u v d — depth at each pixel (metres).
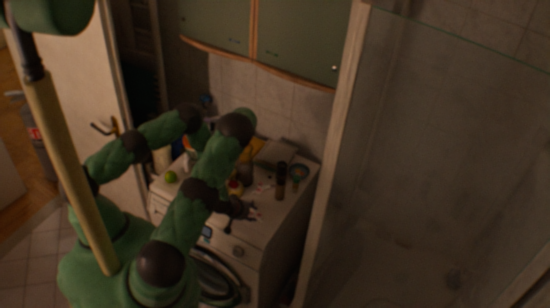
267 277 1.809
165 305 1.007
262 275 1.714
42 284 2.161
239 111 1.102
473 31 1.288
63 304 2.094
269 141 1.926
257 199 1.737
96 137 1.857
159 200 1.735
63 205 2.604
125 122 1.643
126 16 1.880
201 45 1.619
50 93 0.651
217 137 1.000
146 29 2.031
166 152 1.835
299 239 2.152
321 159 1.983
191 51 1.971
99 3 1.278
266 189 1.784
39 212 2.533
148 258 0.865
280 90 1.849
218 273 1.742
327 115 1.805
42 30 0.551
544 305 0.868
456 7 1.269
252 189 1.776
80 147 2.050
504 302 1.147
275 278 1.979
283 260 1.985
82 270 1.041
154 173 1.952
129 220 1.162
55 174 2.717
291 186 1.812
